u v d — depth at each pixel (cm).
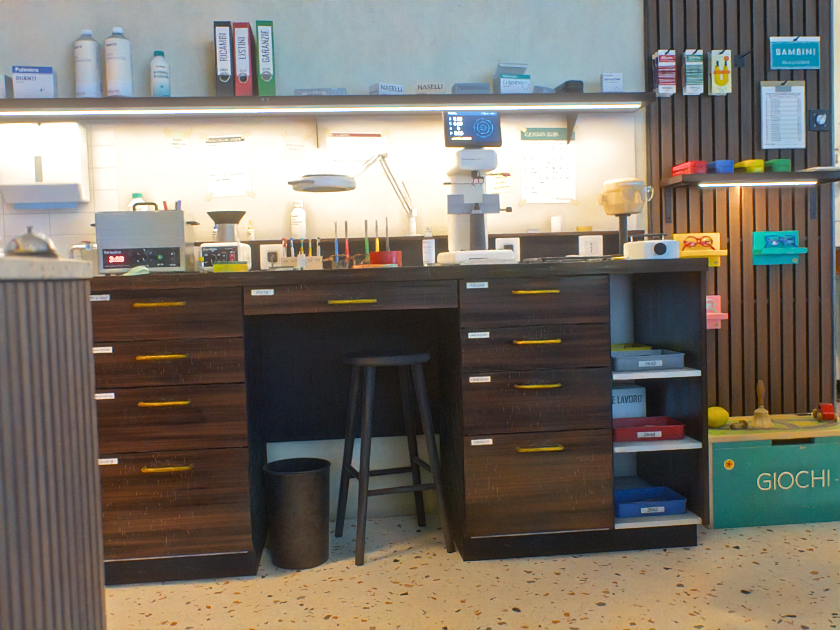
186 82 287.2
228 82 268.0
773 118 303.1
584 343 246.0
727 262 308.8
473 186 264.6
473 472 244.3
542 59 299.4
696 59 294.7
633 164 303.4
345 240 285.4
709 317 299.4
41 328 125.9
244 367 236.3
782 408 312.4
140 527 235.2
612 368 256.1
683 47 301.4
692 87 294.9
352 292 238.4
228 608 222.2
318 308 237.6
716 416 286.1
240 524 238.0
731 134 304.7
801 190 308.4
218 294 234.6
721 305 307.2
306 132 291.0
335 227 278.4
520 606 217.4
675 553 253.7
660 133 302.9
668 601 217.6
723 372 308.4
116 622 215.3
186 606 224.4
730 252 306.6
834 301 314.9
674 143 303.2
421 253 289.0
